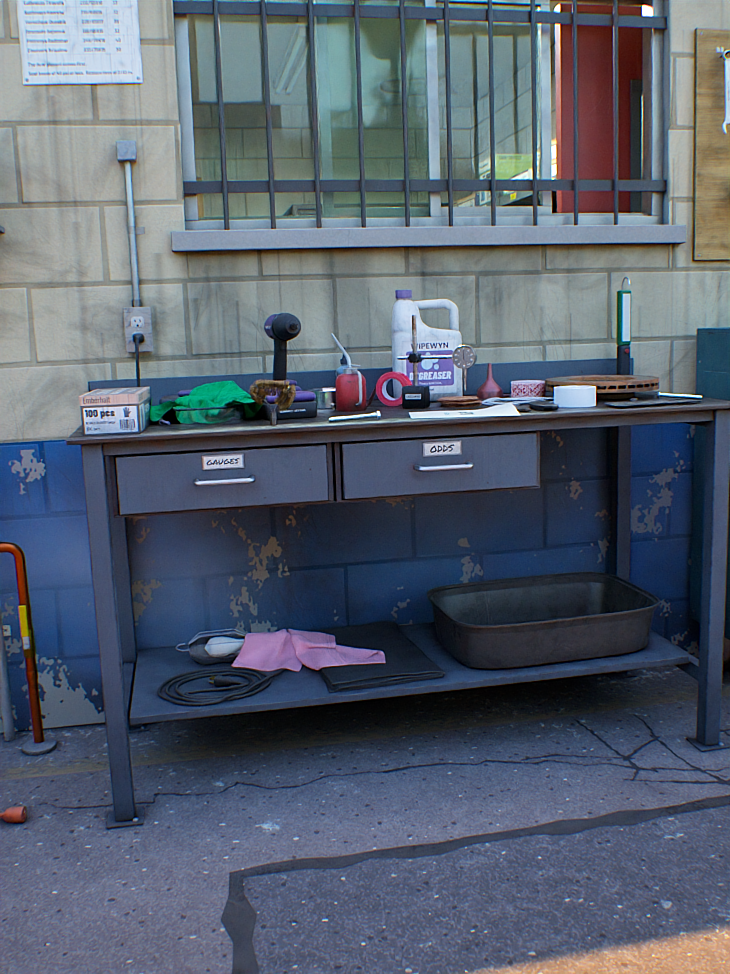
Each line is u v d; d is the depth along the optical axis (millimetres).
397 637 2622
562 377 2608
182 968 1625
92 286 2480
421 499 2750
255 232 2507
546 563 2860
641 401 2266
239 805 2190
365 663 2433
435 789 2236
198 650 2536
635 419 2216
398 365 2514
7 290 2438
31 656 2466
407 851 1973
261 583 2694
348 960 1634
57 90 2383
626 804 2131
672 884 1818
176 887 1869
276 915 1769
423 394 2343
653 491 2891
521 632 2358
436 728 2572
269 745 2501
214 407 2113
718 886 1804
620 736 2481
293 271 2573
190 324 2543
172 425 2157
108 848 2019
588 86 2901
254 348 2586
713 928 1678
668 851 1933
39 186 2412
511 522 2816
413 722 2619
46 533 2559
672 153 2728
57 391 2504
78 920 1767
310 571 2720
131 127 2433
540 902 1781
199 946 1684
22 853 2005
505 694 2792
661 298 2794
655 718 2583
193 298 2533
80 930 1737
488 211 2727
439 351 2504
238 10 2453
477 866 1909
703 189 2748
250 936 1707
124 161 2424
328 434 2079
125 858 1978
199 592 2668
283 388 2066
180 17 2447
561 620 2363
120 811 2115
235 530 2659
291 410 2203
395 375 2432
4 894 1856
